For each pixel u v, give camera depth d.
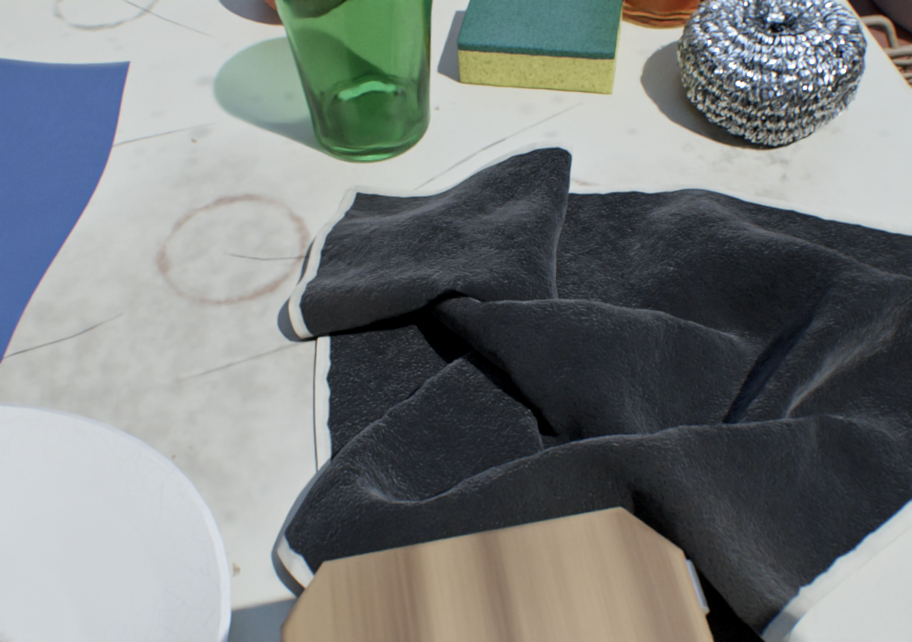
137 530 0.363
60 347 0.444
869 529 0.365
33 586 0.363
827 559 0.357
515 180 0.459
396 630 0.247
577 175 0.500
